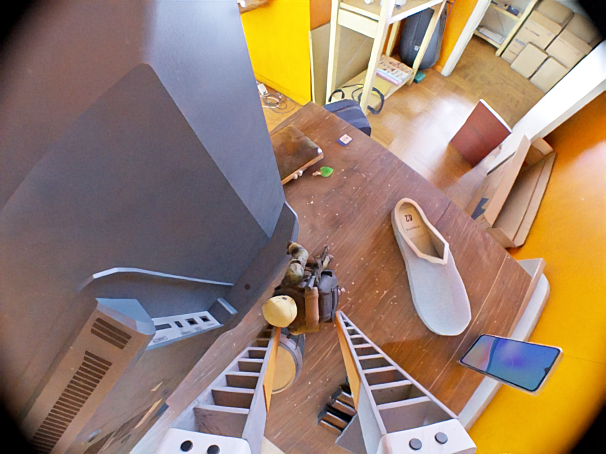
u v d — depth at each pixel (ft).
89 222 0.217
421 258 1.079
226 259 0.672
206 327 0.671
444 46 4.651
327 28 3.122
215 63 0.272
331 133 1.563
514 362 0.710
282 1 2.763
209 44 0.243
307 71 3.858
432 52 4.531
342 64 4.162
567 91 2.411
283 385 0.613
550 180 2.314
